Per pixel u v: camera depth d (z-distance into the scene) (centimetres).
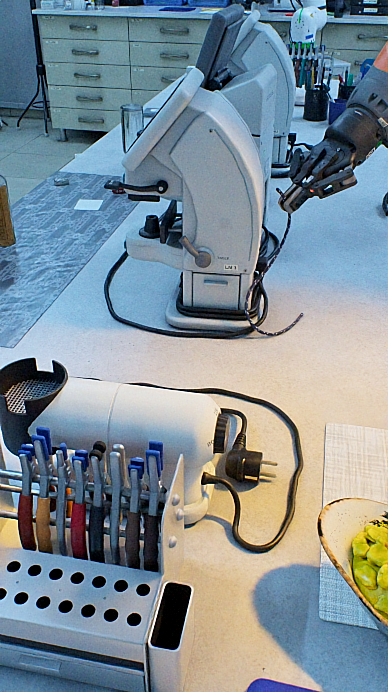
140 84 419.0
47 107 468.8
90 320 105.6
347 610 60.8
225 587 63.2
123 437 65.1
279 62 151.2
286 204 94.9
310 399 88.0
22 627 51.9
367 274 119.1
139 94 422.6
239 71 155.6
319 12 347.5
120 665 52.3
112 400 66.0
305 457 78.5
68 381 68.4
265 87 107.6
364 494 73.2
